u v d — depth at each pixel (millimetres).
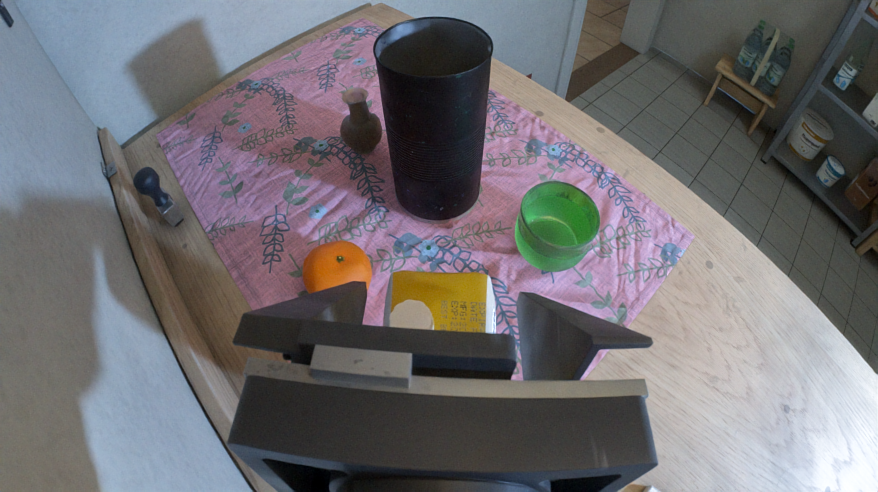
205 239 473
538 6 1180
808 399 331
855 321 1183
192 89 646
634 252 443
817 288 1285
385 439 82
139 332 293
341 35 695
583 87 1908
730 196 1544
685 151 1681
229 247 465
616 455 79
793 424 320
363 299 193
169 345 345
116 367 217
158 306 362
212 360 380
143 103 588
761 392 346
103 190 417
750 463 308
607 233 458
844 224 1447
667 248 444
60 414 131
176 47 568
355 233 468
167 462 197
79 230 281
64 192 285
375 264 447
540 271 436
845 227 1437
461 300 215
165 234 480
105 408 174
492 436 83
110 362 213
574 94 1877
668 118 1798
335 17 759
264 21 657
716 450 322
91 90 496
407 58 383
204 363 348
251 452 81
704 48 1880
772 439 317
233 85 636
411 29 357
